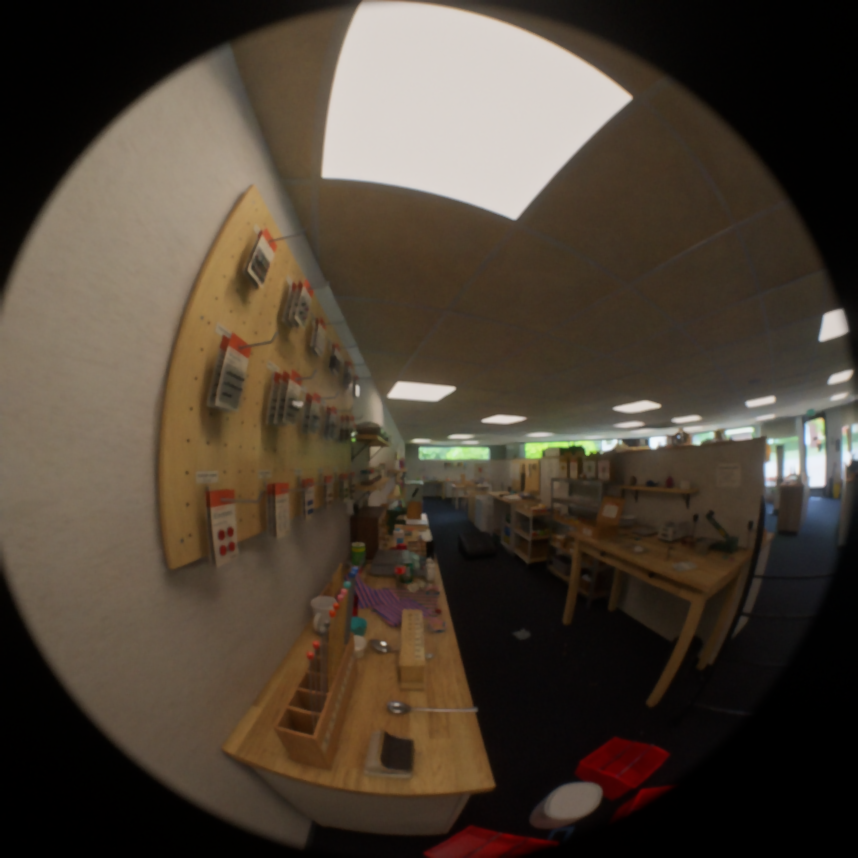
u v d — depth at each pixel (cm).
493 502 473.4
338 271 92.6
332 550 114.6
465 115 29.4
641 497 179.6
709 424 431.1
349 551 147.0
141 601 18.0
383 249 81.7
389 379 240.9
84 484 13.4
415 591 108.3
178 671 18.3
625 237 58.1
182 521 28.7
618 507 170.4
